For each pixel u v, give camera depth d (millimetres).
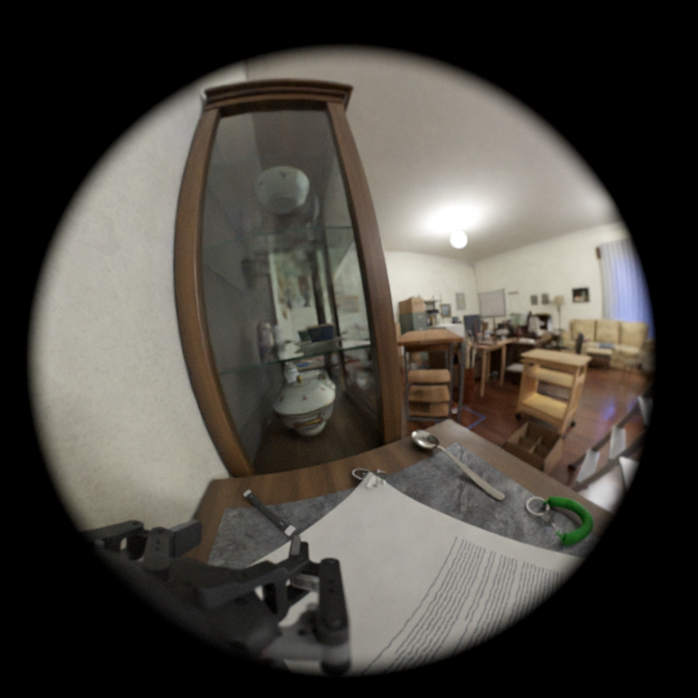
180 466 171
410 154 1094
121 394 105
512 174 927
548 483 100
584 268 1502
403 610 50
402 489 185
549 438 677
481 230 2610
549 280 2549
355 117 678
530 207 1381
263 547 118
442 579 67
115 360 102
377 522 145
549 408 923
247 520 151
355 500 181
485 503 124
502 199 1476
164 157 99
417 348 1616
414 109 535
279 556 109
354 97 477
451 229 2784
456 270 4839
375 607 57
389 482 202
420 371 1999
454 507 136
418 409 1868
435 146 917
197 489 185
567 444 638
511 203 1486
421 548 103
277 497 197
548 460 520
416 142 914
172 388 202
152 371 164
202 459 229
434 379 1648
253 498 183
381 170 1388
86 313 63
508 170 896
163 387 182
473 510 123
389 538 123
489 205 1727
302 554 66
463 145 801
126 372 117
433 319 4436
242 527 140
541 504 83
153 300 170
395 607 54
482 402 1730
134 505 73
